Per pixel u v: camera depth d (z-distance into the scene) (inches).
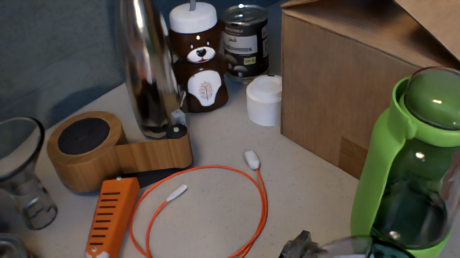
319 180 19.98
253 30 23.79
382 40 15.59
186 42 20.68
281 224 17.94
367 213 13.72
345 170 20.28
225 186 19.57
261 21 23.82
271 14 34.45
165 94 20.31
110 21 23.63
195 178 19.92
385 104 16.39
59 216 17.69
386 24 16.63
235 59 25.02
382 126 12.58
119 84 26.33
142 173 19.90
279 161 20.94
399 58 14.79
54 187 19.07
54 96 22.37
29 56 19.92
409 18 17.11
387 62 15.27
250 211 18.45
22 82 20.15
